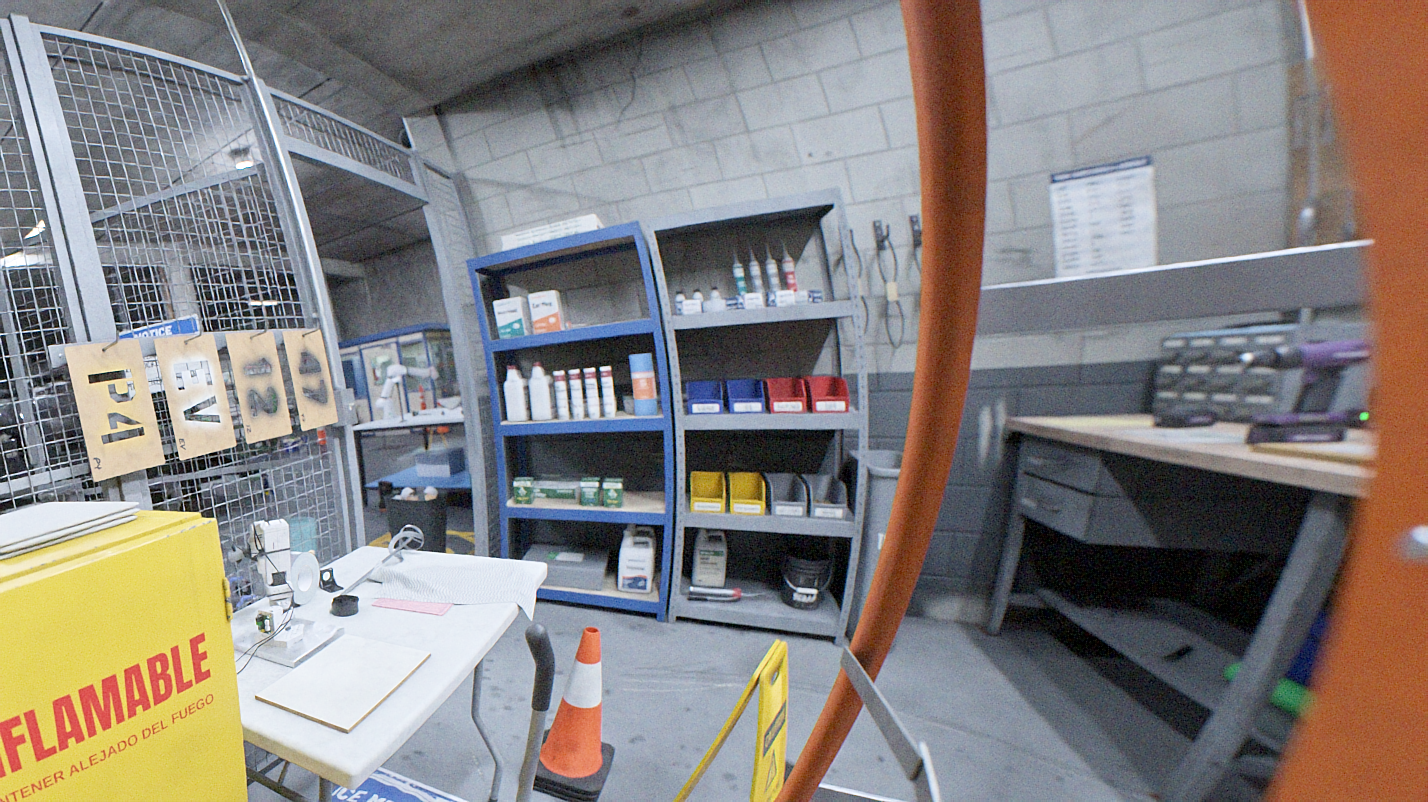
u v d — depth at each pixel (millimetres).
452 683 765
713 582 1379
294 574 1222
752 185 795
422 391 9831
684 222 1024
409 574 1157
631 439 1779
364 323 15063
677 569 1422
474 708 1183
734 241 985
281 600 1083
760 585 1178
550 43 1263
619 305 1647
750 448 1187
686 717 1000
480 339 2418
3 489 1120
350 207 9377
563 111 1473
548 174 1712
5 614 576
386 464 7288
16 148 5923
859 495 588
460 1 1182
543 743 1208
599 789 940
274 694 873
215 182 1633
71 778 626
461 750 1425
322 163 1583
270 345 1374
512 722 1441
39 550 714
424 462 4723
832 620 723
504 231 2064
